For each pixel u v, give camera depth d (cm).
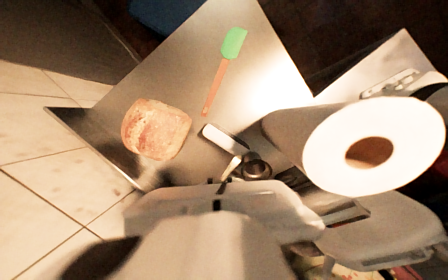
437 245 14.3
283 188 14.6
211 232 5.7
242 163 37.7
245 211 10.5
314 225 10.2
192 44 28.3
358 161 12.6
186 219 6.8
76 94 36.8
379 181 11.5
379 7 79.7
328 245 18.6
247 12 25.6
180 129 29.2
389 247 15.4
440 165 85.3
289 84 29.4
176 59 29.6
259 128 33.6
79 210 23.3
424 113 9.4
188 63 29.7
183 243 5.2
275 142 20.5
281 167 37.1
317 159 11.3
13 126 23.1
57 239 19.6
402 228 16.1
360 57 38.9
